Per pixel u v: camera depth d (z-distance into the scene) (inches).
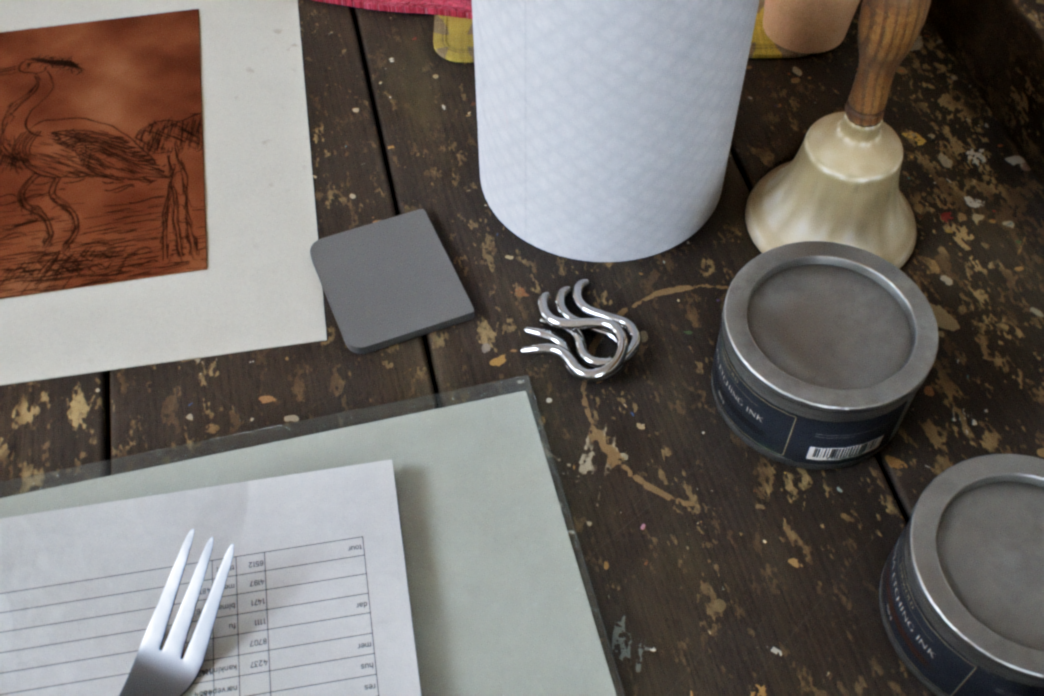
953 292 20.82
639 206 20.14
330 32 25.31
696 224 21.50
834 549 17.79
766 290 18.58
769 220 21.30
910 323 18.12
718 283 20.98
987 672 15.12
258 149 23.10
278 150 23.08
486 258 21.37
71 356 20.05
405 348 20.14
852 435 17.74
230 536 17.49
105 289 20.95
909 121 23.51
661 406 19.39
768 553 17.76
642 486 18.47
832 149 19.87
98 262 21.28
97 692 16.06
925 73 24.39
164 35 25.18
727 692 16.46
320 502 17.83
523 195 20.65
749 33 18.69
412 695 16.01
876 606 17.23
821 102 23.87
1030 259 21.28
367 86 24.31
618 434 19.06
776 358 17.77
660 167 19.47
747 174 22.69
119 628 16.62
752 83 24.23
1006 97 22.94
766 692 16.46
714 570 17.59
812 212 20.52
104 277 21.06
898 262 21.01
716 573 17.56
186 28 25.32
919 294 18.31
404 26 25.42
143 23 25.43
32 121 23.56
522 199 20.76
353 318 20.28
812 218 20.57
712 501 18.30
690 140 19.29
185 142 23.17
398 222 21.65
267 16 25.62
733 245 21.53
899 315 18.26
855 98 19.12
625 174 19.43
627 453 18.84
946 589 15.30
